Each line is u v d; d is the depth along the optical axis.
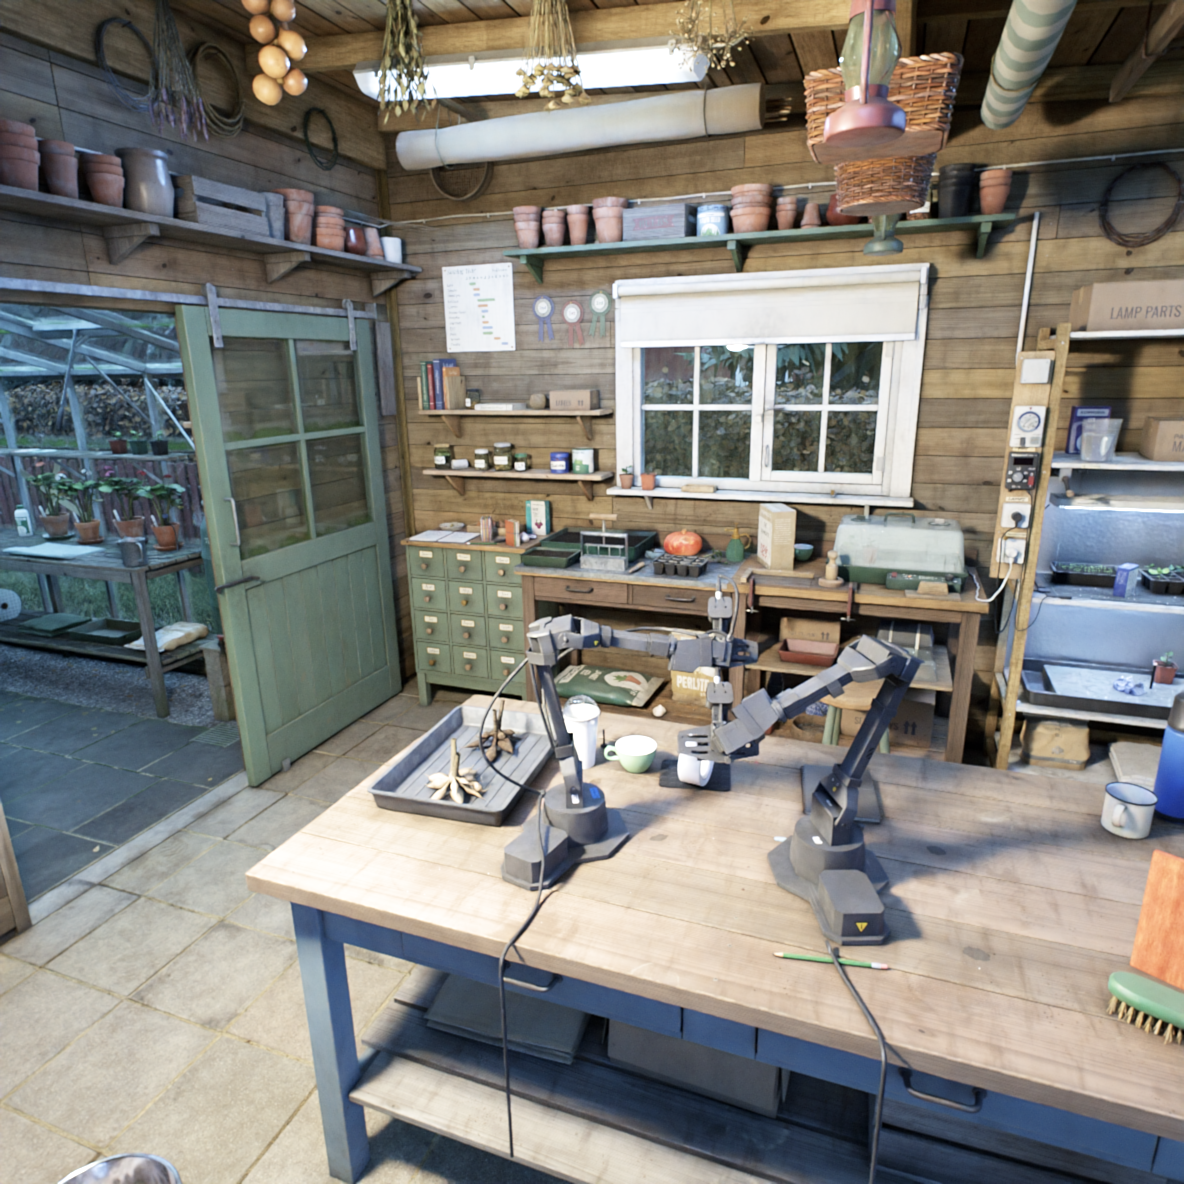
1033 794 1.716
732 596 3.225
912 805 1.682
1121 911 1.348
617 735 2.023
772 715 1.338
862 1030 1.117
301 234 3.184
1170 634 3.194
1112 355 3.026
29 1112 1.904
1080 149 2.895
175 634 4.222
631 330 3.587
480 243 3.795
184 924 2.544
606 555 3.585
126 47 2.553
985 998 1.170
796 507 3.599
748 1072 1.572
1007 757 3.106
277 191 3.107
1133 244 2.914
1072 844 1.538
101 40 2.452
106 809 3.219
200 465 2.988
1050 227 2.988
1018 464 2.791
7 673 4.717
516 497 4.090
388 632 4.176
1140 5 2.098
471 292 3.873
